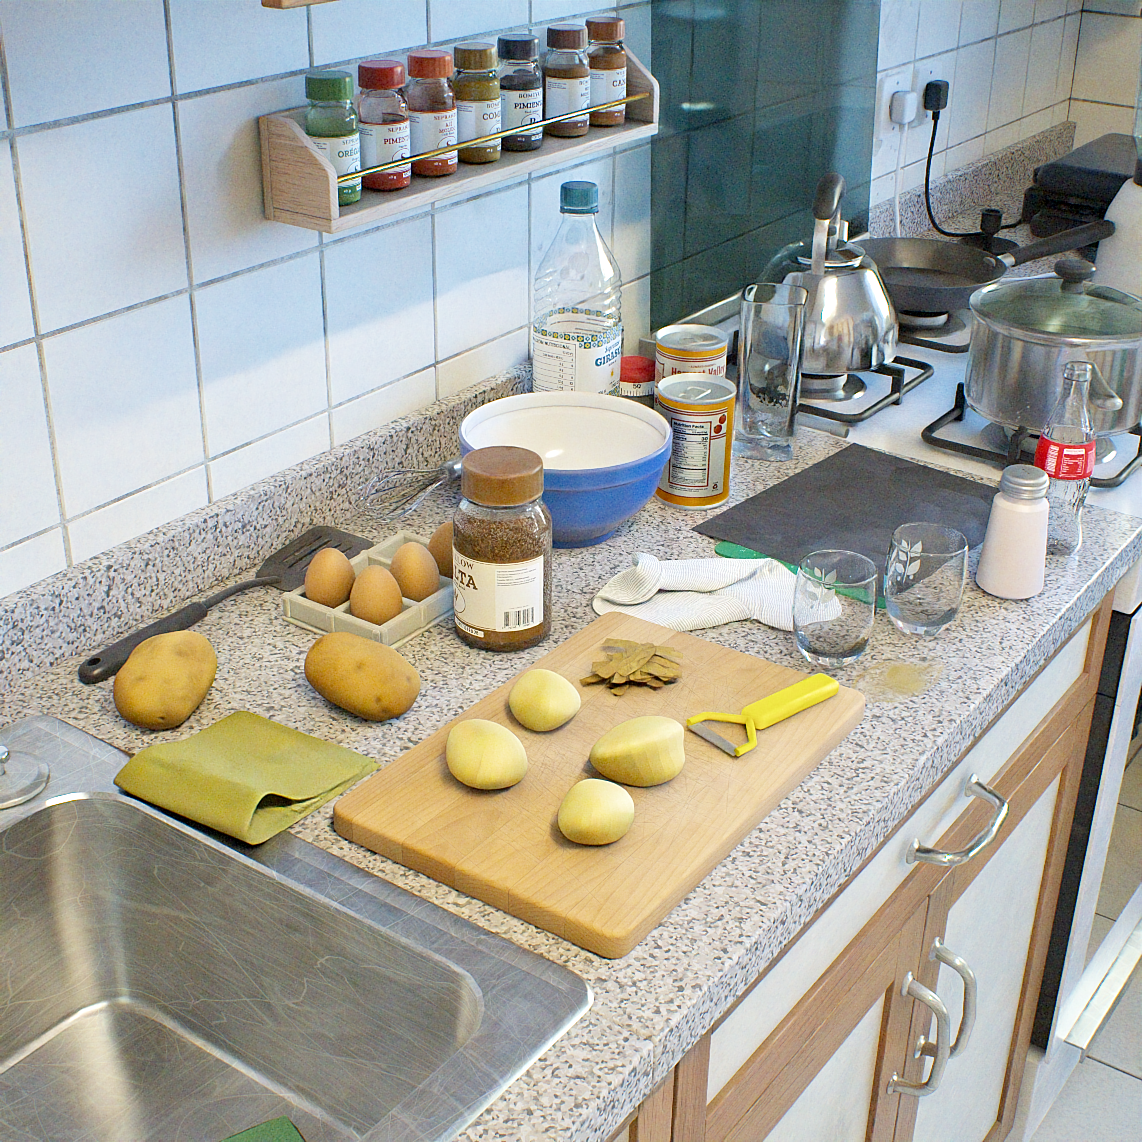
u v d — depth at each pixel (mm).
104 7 1160
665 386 1537
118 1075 1113
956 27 2376
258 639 1310
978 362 1666
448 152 1403
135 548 1306
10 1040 1121
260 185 1335
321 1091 1081
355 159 1325
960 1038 1416
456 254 1570
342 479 1489
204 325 1327
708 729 1155
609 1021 927
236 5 1260
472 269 1597
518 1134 850
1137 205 2069
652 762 1084
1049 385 1608
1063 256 2322
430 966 975
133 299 1259
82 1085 1104
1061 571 1437
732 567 1388
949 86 2412
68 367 1225
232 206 1316
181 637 1207
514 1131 852
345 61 1378
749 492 1577
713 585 1375
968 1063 1660
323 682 1191
